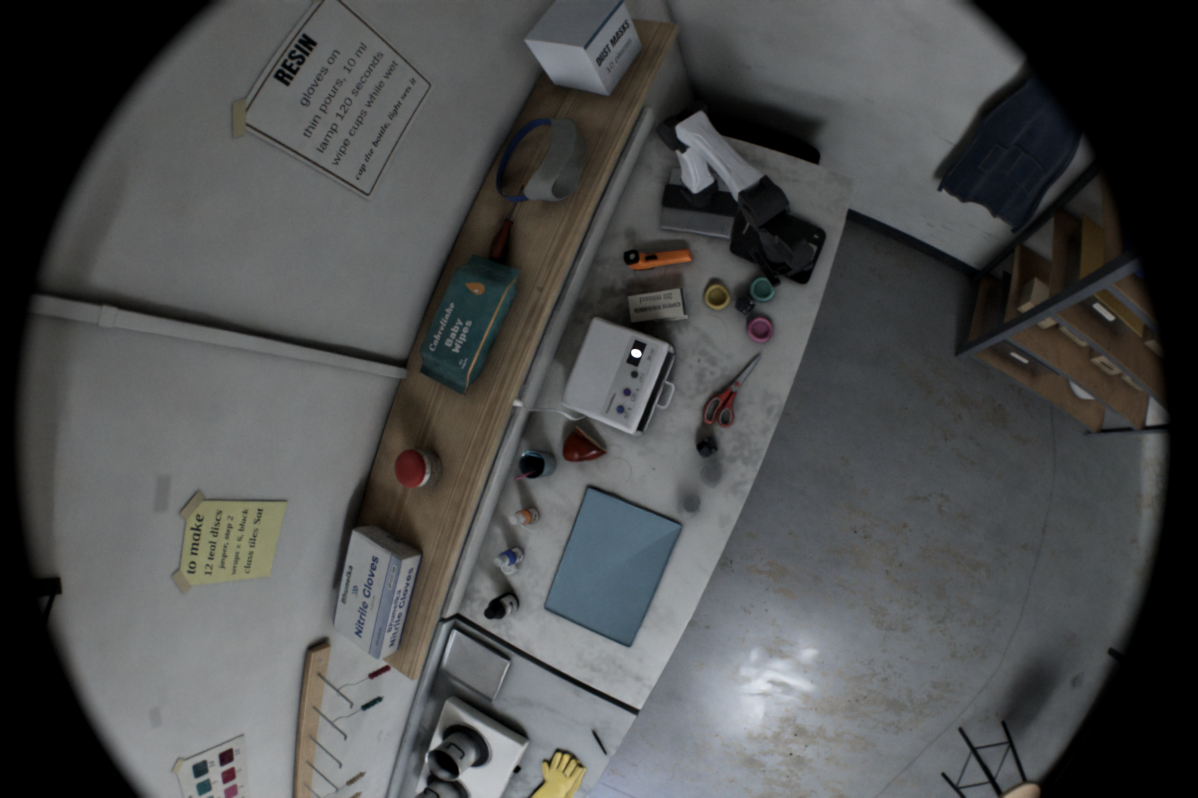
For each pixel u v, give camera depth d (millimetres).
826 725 1959
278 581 766
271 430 660
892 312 1943
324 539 856
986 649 1735
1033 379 1605
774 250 933
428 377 883
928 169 1313
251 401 606
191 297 455
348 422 817
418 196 743
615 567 1349
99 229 297
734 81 1399
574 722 1375
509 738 1371
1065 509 1632
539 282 826
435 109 673
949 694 1778
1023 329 1224
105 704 405
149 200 343
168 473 500
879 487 1952
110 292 343
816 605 2013
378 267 738
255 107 406
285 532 753
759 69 1272
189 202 395
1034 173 885
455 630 1469
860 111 1232
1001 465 1768
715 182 1131
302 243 583
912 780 1784
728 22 1096
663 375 1311
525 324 831
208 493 576
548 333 1348
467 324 803
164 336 437
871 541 1954
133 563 463
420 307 875
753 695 2072
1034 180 907
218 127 378
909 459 1914
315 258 616
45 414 297
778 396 1244
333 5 403
